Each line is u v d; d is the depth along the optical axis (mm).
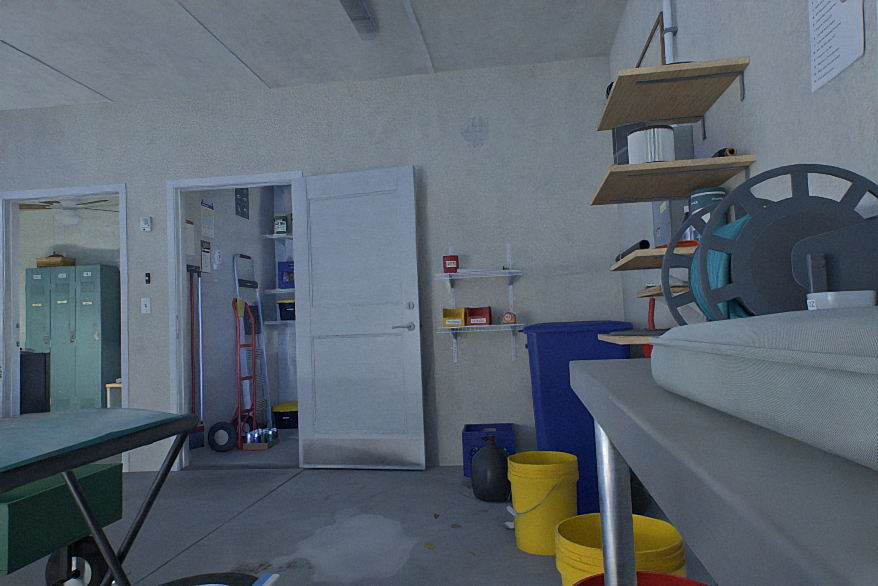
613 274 4300
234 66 4305
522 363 4348
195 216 5273
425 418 4415
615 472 809
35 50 3987
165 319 4709
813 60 1446
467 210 4456
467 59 4339
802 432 258
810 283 1003
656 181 2018
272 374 6694
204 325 5328
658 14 2907
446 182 4487
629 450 391
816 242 1018
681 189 2164
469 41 4068
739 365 318
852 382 221
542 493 2632
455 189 4475
